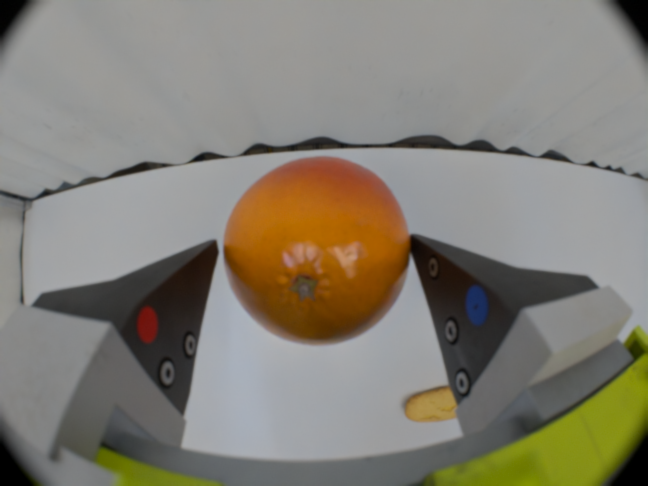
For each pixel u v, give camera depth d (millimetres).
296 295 77
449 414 308
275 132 326
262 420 330
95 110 193
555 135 291
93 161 312
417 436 325
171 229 358
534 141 333
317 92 264
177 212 361
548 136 303
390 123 310
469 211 360
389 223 81
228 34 154
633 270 346
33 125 173
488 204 361
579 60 141
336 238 74
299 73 226
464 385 55
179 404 54
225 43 165
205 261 85
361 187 81
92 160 309
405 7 132
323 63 215
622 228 357
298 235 74
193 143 338
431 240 89
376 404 332
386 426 328
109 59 144
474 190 363
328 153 368
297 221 75
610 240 354
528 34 138
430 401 313
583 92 180
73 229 359
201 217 360
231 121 291
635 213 361
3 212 298
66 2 67
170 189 365
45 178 322
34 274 350
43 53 90
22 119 152
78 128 226
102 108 192
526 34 139
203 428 327
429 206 361
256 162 368
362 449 324
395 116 293
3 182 256
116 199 364
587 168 370
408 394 334
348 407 332
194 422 328
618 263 349
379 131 332
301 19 159
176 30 140
